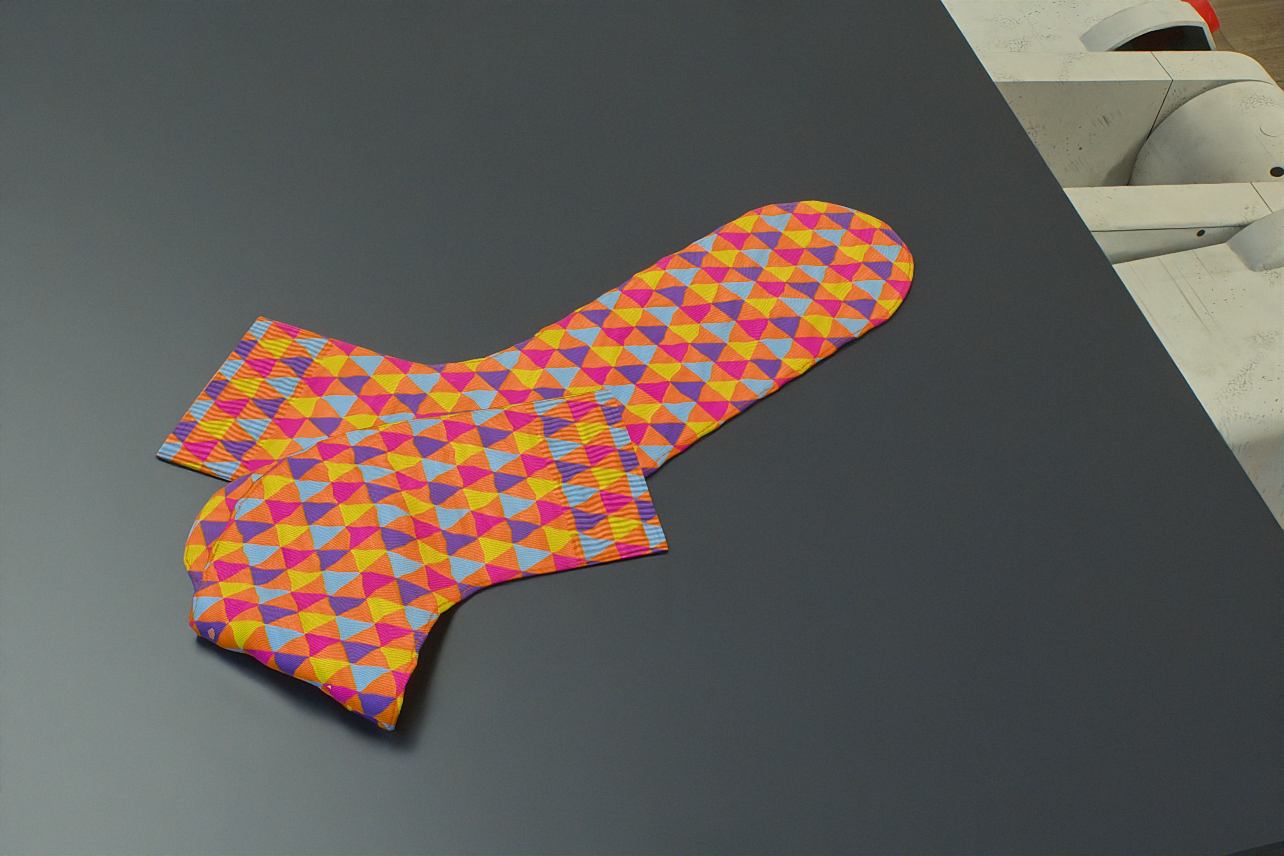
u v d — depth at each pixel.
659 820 0.762
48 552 0.828
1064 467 0.879
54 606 0.811
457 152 0.990
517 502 0.848
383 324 0.916
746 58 1.044
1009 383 0.909
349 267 0.938
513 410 0.881
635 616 0.820
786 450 0.879
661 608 0.823
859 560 0.843
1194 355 1.507
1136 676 0.812
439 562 0.827
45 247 0.938
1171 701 0.805
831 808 0.768
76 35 1.033
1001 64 1.658
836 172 0.992
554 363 0.902
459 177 0.979
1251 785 0.782
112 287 0.923
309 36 1.041
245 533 0.832
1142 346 0.927
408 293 0.929
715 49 1.047
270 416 0.876
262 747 0.774
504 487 0.853
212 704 0.786
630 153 0.995
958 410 0.897
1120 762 0.786
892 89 1.033
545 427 0.875
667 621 0.819
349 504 0.838
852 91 1.031
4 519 0.838
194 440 0.865
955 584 0.837
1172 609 0.833
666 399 0.890
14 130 0.987
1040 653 0.817
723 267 0.943
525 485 0.854
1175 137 1.702
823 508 0.859
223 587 0.809
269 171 0.976
